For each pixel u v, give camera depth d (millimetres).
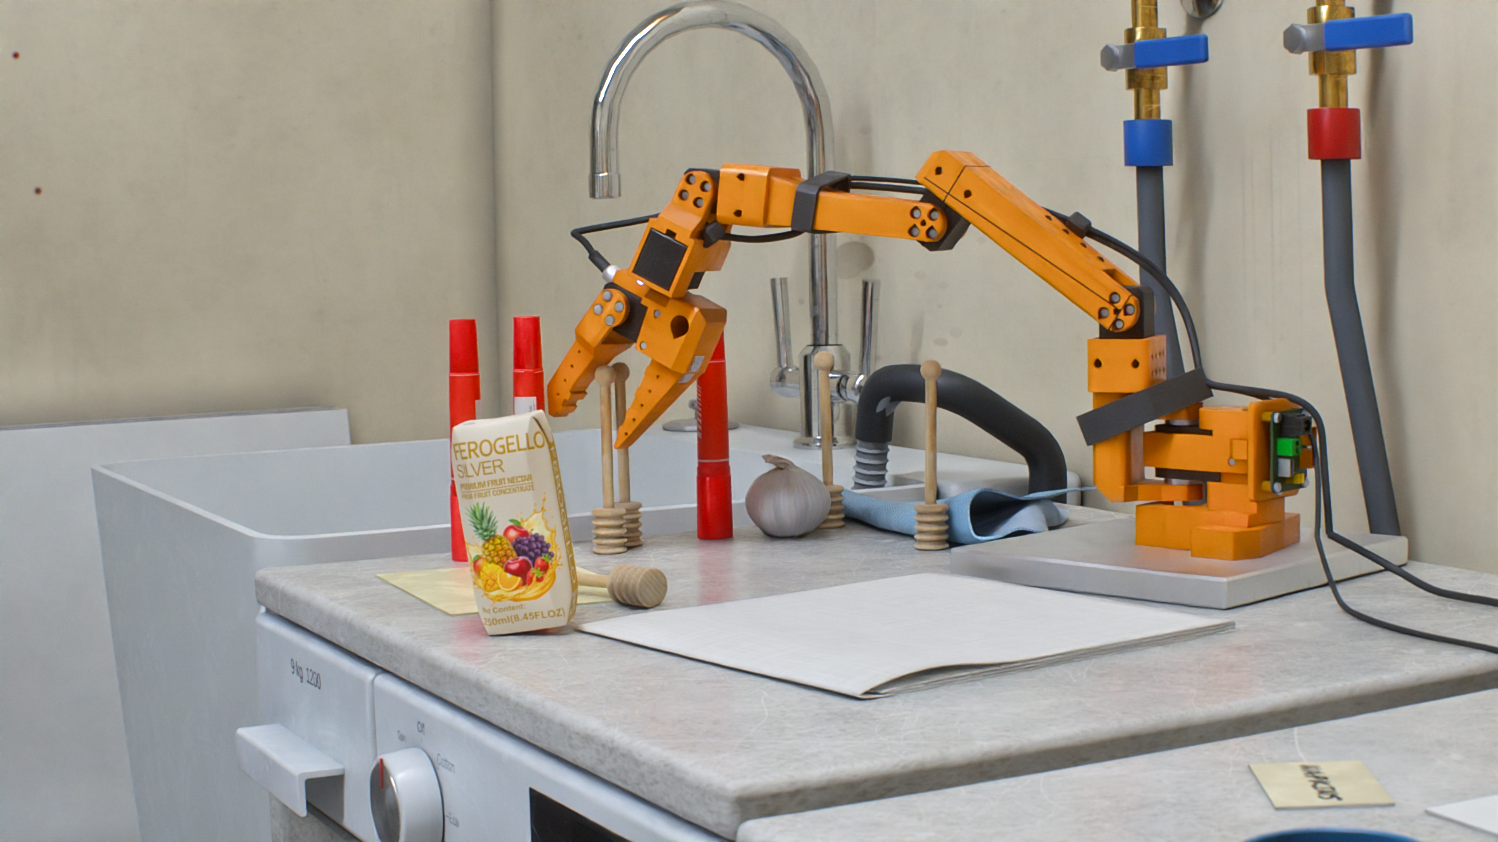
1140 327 1202
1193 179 1499
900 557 1300
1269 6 1416
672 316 1296
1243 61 1444
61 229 2373
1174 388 1195
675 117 2179
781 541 1377
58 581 2309
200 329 2455
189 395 2454
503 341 2604
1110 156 1579
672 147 2188
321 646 1195
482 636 1074
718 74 2095
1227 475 1179
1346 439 1383
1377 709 919
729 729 865
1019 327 1693
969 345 1754
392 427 2568
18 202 2349
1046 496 1365
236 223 2465
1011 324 1702
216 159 2449
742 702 914
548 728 917
